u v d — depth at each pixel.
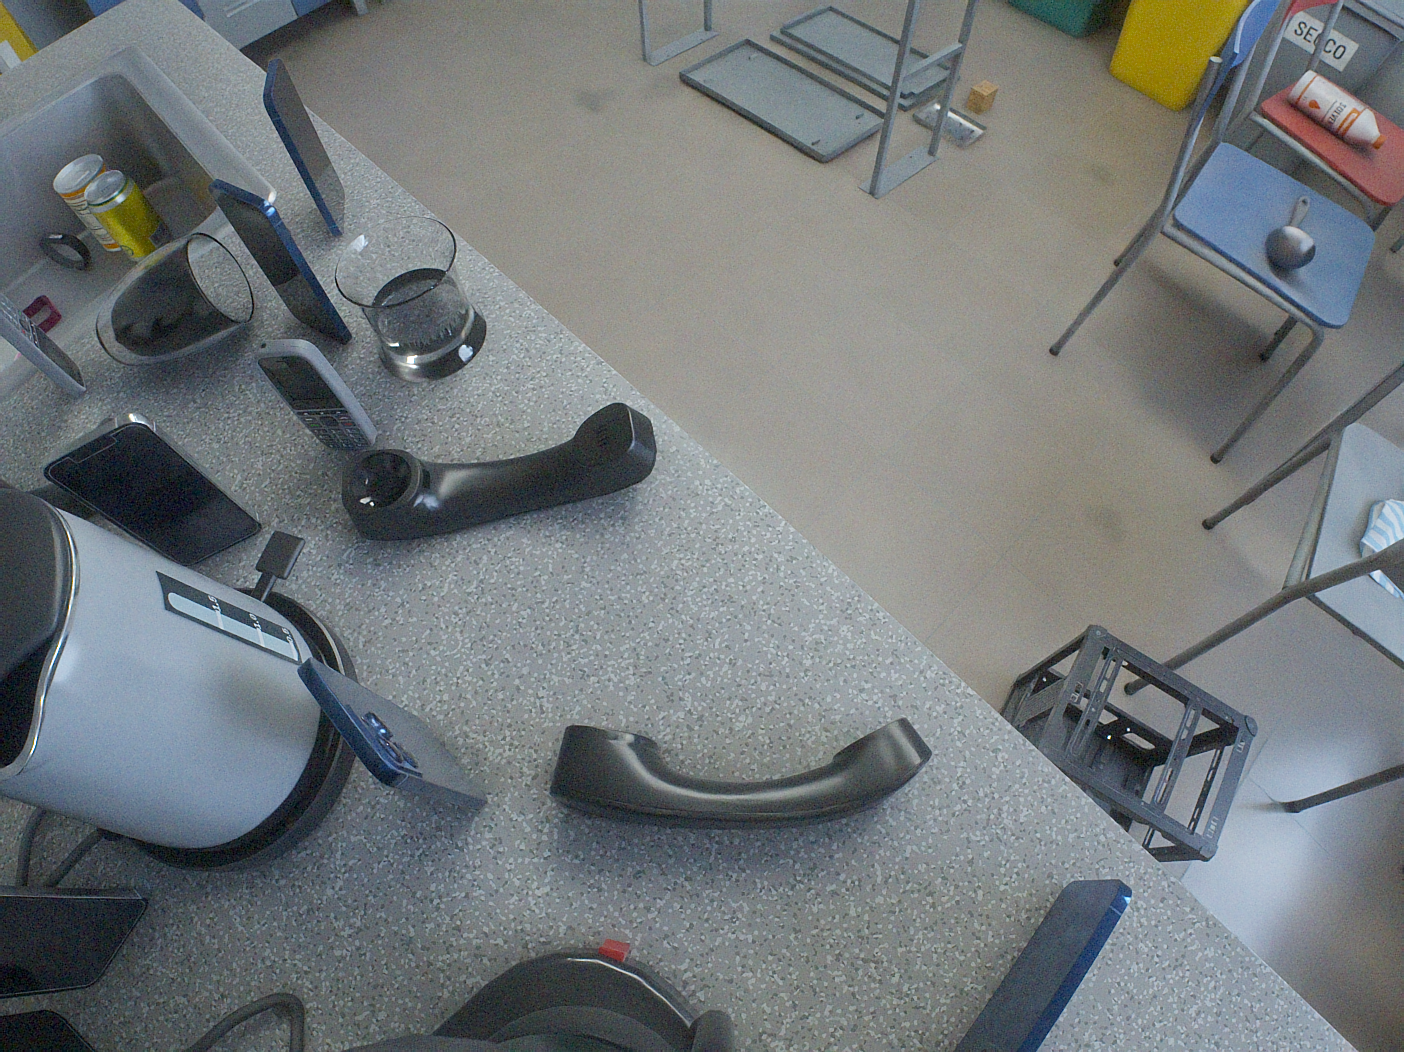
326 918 0.389
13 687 0.322
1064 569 1.467
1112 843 0.409
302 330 0.566
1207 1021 0.365
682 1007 0.348
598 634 0.462
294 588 0.473
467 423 0.527
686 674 0.452
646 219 1.867
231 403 0.537
